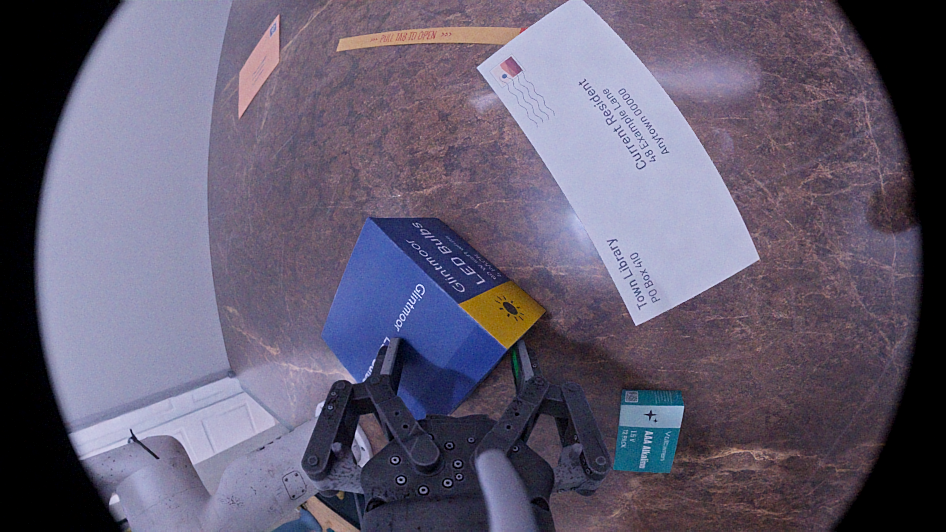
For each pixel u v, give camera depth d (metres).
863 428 0.114
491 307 0.190
